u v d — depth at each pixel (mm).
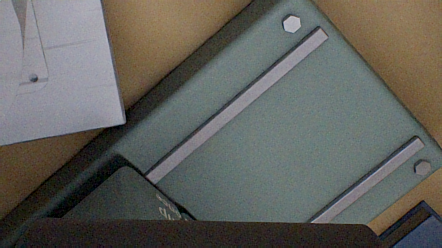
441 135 573
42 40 485
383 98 519
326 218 548
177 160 513
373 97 518
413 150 534
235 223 109
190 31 515
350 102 517
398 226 599
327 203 548
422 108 562
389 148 536
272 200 541
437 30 538
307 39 490
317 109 516
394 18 530
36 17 478
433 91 557
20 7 416
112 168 514
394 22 531
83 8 480
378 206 554
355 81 511
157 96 512
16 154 535
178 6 507
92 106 507
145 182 488
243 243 101
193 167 522
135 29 509
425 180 588
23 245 100
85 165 519
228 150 520
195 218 538
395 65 545
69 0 476
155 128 506
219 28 516
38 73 488
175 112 503
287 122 517
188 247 100
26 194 548
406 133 532
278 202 542
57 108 504
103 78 500
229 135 515
